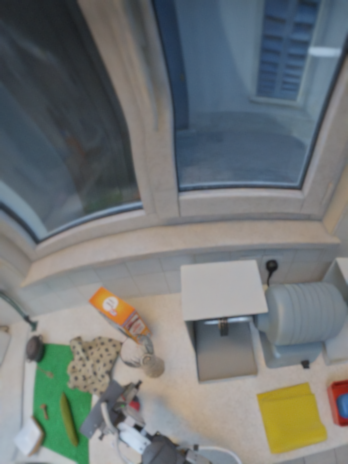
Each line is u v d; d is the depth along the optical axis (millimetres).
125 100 256
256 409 657
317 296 523
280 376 703
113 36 225
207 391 667
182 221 594
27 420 496
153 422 617
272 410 647
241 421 639
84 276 608
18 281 488
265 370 707
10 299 499
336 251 702
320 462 1394
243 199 534
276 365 680
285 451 592
